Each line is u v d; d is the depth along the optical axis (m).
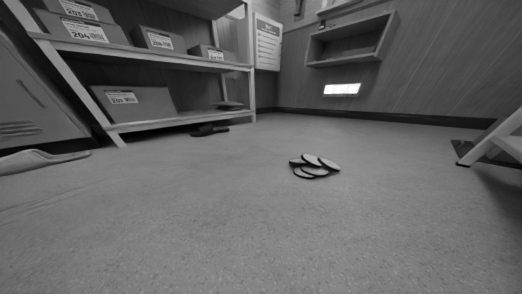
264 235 0.250
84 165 0.513
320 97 1.434
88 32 0.530
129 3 0.737
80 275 0.198
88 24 0.523
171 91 1.032
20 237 0.253
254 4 1.140
